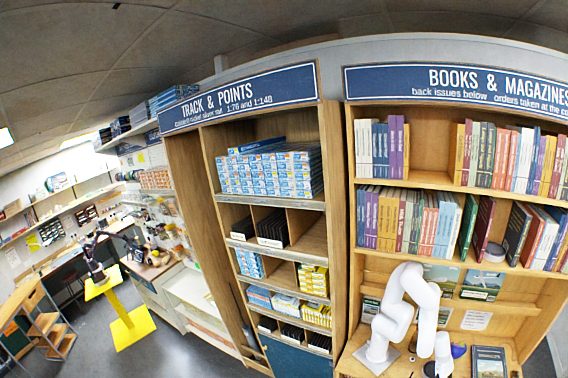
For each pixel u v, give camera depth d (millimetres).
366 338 1221
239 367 1851
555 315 597
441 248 791
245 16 665
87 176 2658
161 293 1951
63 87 611
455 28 711
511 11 390
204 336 2074
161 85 1362
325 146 663
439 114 749
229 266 1557
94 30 371
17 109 465
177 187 1116
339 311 1026
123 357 1822
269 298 1170
